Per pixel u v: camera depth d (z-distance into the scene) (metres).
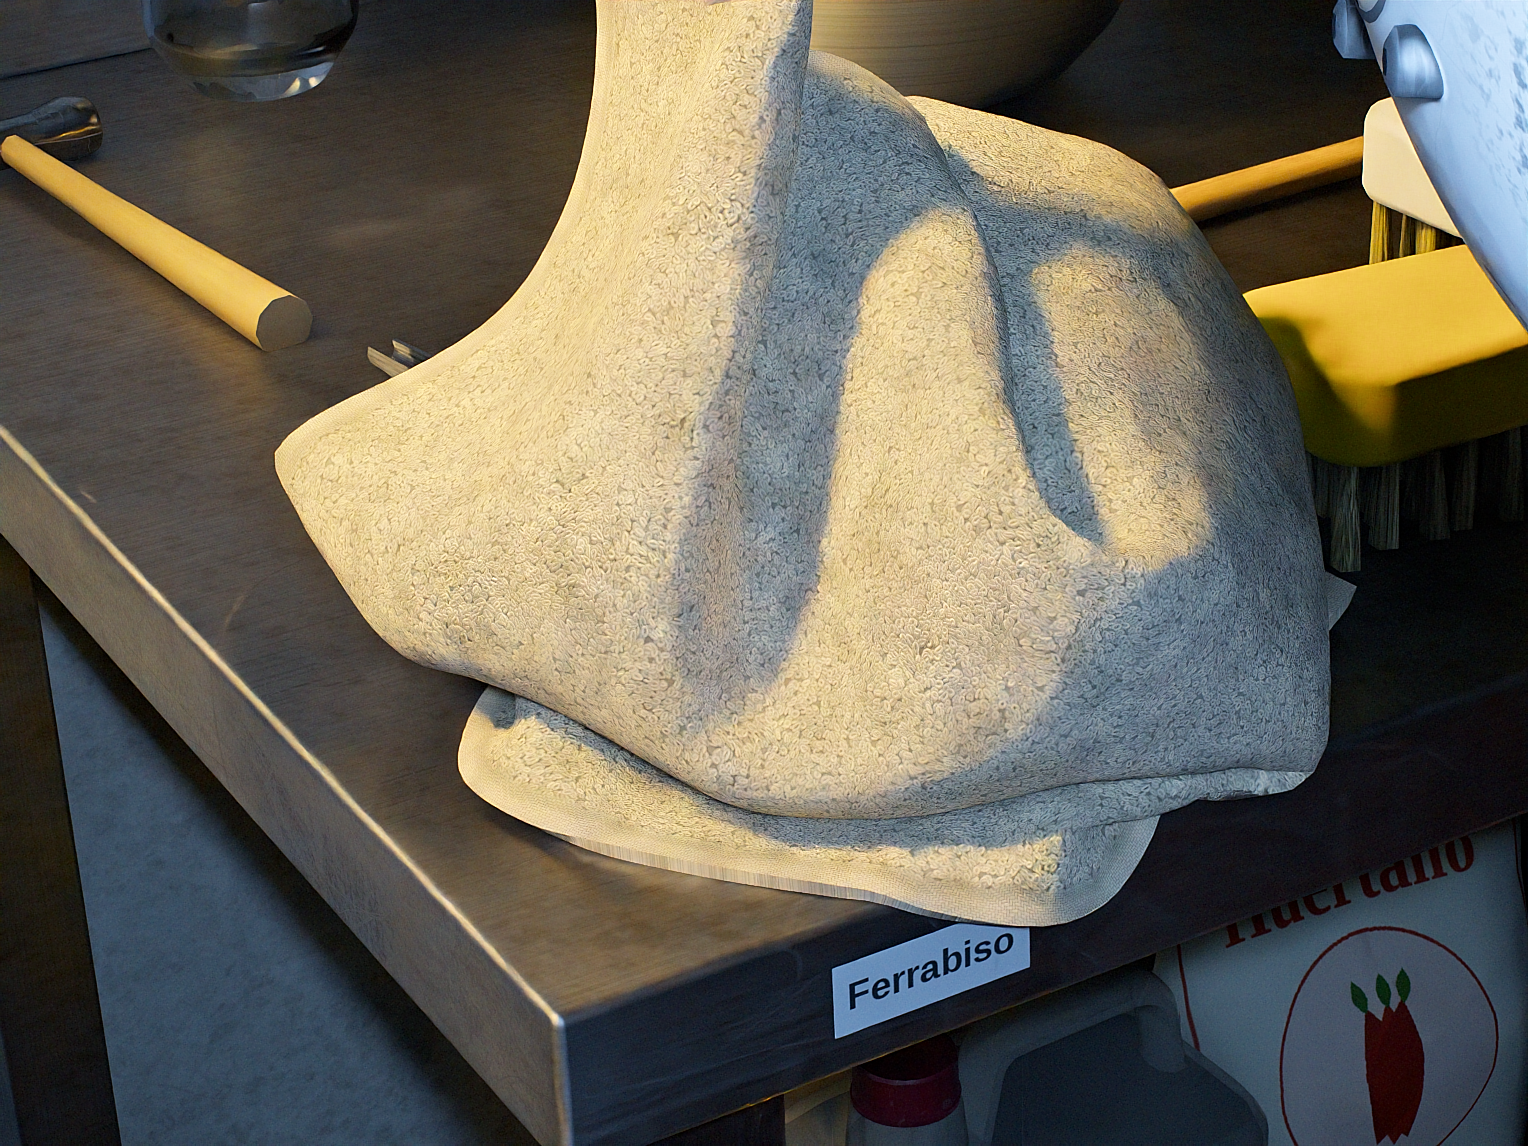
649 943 0.713
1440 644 0.814
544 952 0.712
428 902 0.738
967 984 0.744
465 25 1.262
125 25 1.242
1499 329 0.842
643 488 0.714
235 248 1.072
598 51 0.775
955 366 0.707
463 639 0.744
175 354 0.999
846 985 0.726
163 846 1.404
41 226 1.096
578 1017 0.693
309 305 1.029
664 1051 0.708
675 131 0.742
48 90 1.215
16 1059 1.323
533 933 0.718
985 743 0.707
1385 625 0.824
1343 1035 1.486
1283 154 1.110
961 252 0.730
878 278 0.729
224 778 0.850
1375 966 1.494
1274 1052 1.473
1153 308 0.756
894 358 0.718
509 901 0.730
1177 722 0.718
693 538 0.717
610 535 0.716
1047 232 0.767
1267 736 0.736
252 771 0.827
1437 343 0.836
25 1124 1.337
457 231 1.078
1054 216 0.772
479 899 0.731
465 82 1.205
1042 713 0.701
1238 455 0.745
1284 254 1.034
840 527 0.729
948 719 0.706
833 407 0.732
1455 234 0.964
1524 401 0.848
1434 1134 1.521
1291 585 0.745
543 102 1.183
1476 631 0.819
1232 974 1.467
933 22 1.090
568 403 0.728
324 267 1.055
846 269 0.737
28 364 0.997
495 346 0.783
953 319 0.715
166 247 1.039
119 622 0.897
